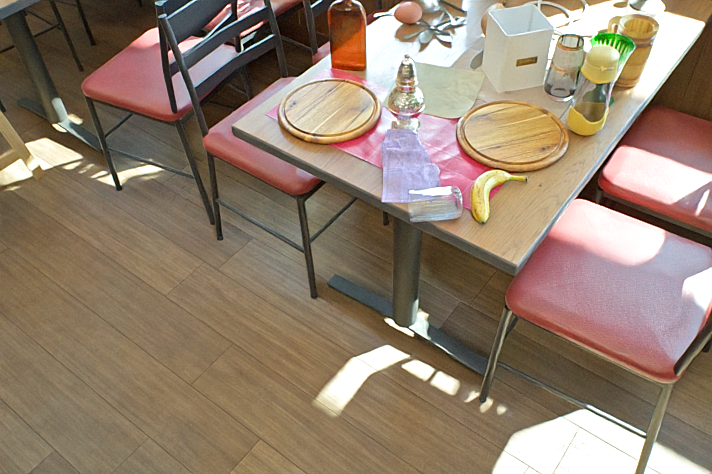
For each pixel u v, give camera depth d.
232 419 1.878
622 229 1.657
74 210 2.485
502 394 1.897
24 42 2.496
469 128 1.516
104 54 3.220
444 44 1.791
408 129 1.533
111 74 2.223
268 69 3.074
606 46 1.389
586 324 1.473
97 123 2.319
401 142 1.463
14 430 1.882
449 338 1.979
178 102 2.107
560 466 1.748
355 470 1.763
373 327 2.072
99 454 1.822
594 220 1.681
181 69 1.841
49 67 3.161
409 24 1.868
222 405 1.909
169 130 2.792
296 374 1.969
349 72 1.718
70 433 1.869
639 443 1.782
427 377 1.944
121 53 2.319
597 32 1.801
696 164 1.806
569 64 1.506
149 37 2.376
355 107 1.588
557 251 1.617
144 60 2.271
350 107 1.588
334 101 1.607
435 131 1.538
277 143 1.533
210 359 2.016
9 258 2.332
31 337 2.098
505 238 1.305
